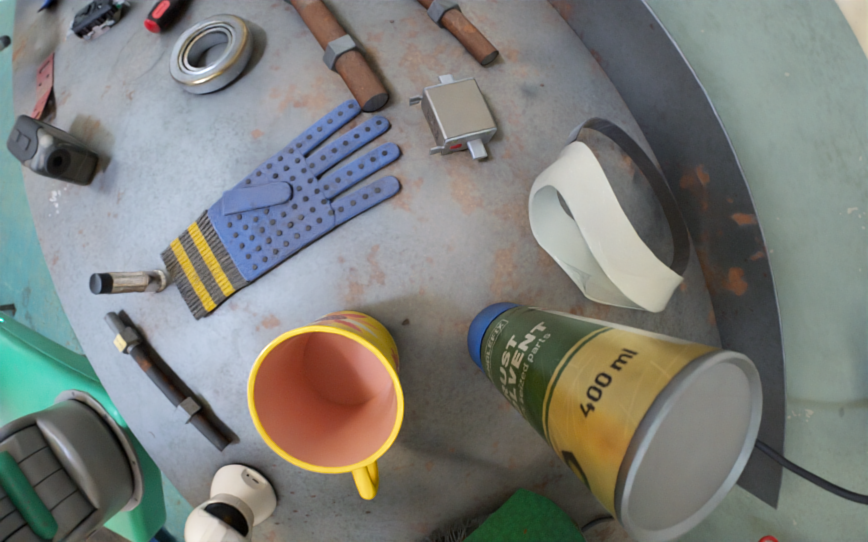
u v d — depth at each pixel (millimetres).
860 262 104
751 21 93
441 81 213
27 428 171
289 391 205
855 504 123
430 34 220
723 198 201
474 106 206
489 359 191
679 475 69
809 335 179
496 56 218
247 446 261
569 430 96
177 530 1210
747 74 127
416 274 251
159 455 256
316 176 229
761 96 128
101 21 161
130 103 202
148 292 234
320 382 244
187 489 264
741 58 122
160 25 178
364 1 209
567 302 264
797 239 161
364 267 247
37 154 138
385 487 276
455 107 205
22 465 150
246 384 253
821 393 176
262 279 242
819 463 186
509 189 246
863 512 108
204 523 185
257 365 152
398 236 246
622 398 76
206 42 194
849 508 132
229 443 249
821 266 145
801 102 98
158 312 237
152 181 219
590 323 125
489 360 191
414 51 222
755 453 277
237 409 255
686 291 274
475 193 245
